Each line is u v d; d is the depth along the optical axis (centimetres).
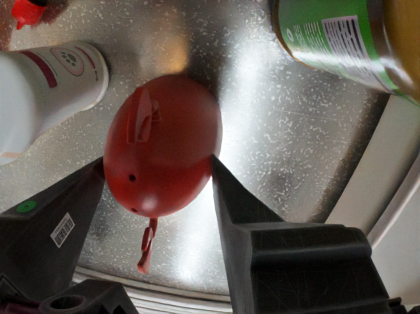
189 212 22.8
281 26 13.1
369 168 16.9
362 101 17.5
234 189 9.0
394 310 5.3
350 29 6.3
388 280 16.7
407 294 18.1
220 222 9.9
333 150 19.6
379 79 6.6
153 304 27.1
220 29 15.7
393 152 14.7
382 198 15.0
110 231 24.3
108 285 5.5
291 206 22.3
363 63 6.8
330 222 20.4
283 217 22.9
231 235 7.5
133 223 23.6
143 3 14.8
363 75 7.6
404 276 16.6
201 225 23.5
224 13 15.1
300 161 20.1
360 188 17.5
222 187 9.2
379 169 15.8
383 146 15.8
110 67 16.9
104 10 15.0
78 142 19.7
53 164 20.8
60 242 9.0
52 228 8.6
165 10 15.1
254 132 19.1
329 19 7.3
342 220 18.8
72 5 14.7
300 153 19.8
